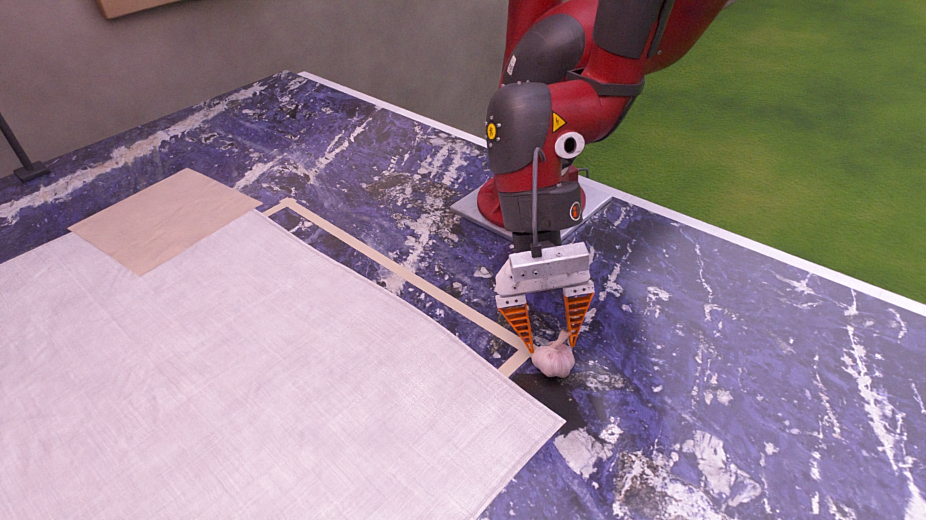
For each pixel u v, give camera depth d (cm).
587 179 120.3
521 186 70.6
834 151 269.9
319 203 118.8
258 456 74.1
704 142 283.5
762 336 84.7
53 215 121.3
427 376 82.5
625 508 66.3
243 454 74.5
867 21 393.1
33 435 78.8
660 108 314.1
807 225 229.2
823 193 245.0
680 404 76.6
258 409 79.9
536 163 65.5
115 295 100.1
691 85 333.8
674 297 91.9
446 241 106.5
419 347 86.8
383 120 146.4
